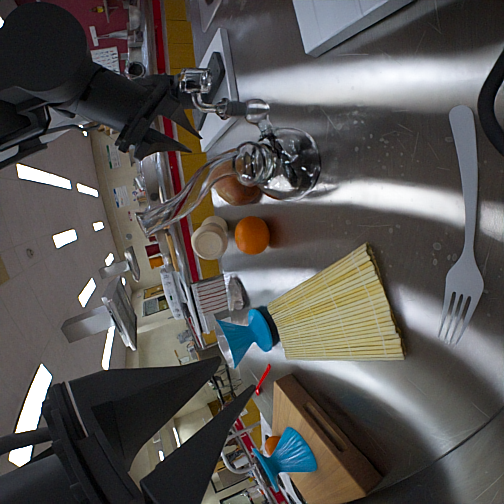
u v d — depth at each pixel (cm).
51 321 184.6
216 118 27.9
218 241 36.6
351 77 8.5
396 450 17.6
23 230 142.4
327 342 25.0
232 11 10.1
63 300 226.7
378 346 17.2
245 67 16.9
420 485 10.6
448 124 5.2
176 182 141.5
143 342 501.4
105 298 201.8
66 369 188.8
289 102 15.5
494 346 7.2
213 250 37.7
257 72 16.0
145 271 788.4
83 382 7.0
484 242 6.7
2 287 105.4
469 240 7.4
